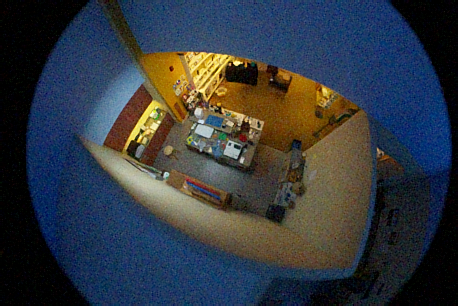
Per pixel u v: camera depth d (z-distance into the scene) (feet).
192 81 11.776
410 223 3.390
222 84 16.585
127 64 5.471
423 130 1.910
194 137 11.194
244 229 5.006
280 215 10.065
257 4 2.343
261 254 2.819
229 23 3.308
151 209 2.859
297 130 14.371
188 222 3.369
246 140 10.599
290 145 13.738
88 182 2.763
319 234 4.822
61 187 2.430
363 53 2.167
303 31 2.734
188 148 13.492
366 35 1.562
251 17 2.884
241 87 16.400
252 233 4.745
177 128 14.286
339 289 6.673
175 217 3.255
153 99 10.549
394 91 2.283
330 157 6.687
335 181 5.459
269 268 2.292
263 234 5.062
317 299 6.485
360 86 3.323
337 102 16.357
